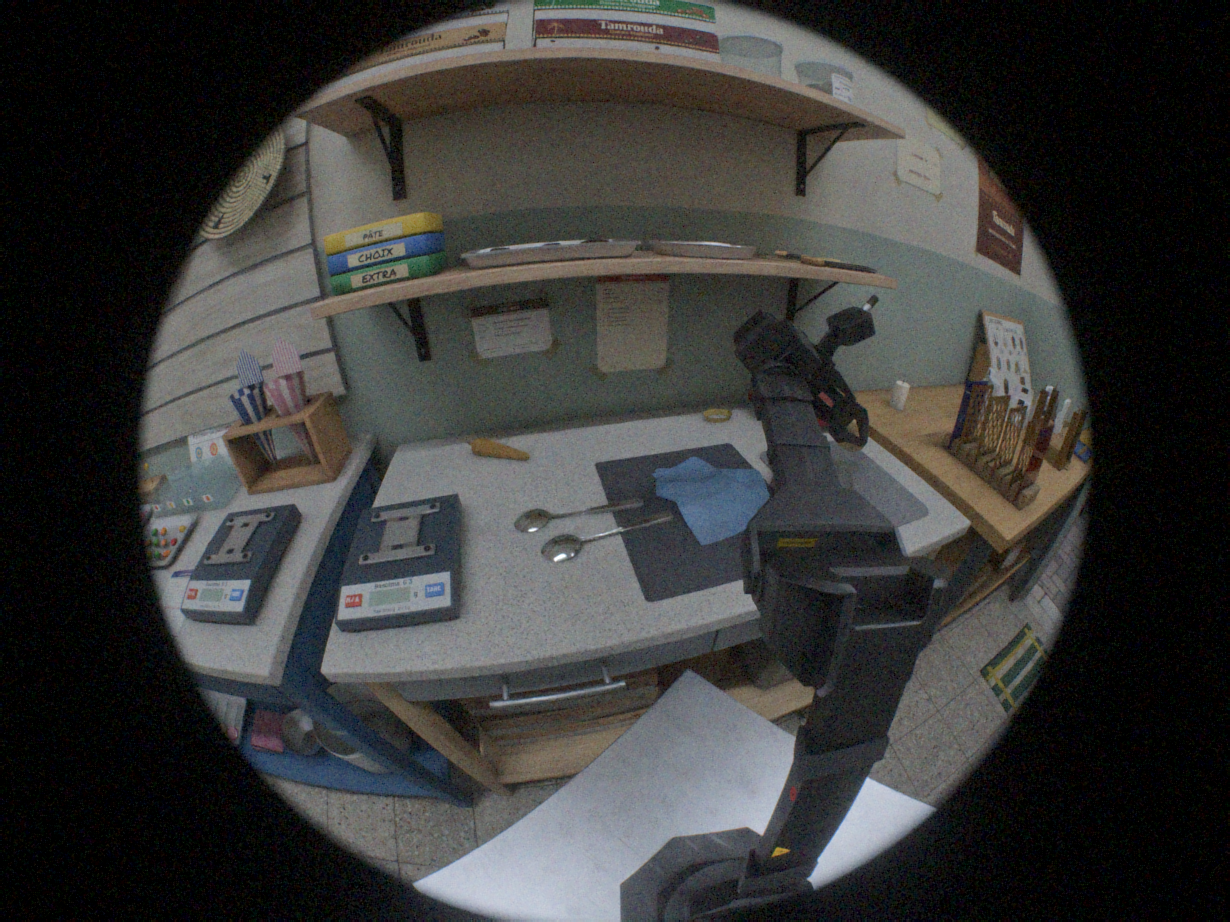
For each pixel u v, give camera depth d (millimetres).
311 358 634
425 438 809
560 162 583
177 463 636
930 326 950
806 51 482
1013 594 1180
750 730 422
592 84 438
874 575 159
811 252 767
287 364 548
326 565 534
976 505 563
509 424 841
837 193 695
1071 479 593
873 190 698
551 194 613
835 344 409
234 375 598
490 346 739
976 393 636
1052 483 591
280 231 486
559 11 291
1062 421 777
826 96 397
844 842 263
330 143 441
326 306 436
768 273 558
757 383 330
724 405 912
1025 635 1011
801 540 224
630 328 784
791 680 954
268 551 411
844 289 833
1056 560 1293
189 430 599
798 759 138
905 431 803
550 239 658
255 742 643
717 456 724
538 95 470
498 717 722
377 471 820
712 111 559
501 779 746
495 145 540
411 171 526
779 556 201
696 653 520
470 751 642
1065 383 898
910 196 714
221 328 530
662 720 446
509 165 567
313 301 589
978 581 972
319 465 633
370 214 546
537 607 454
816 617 160
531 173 584
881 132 458
